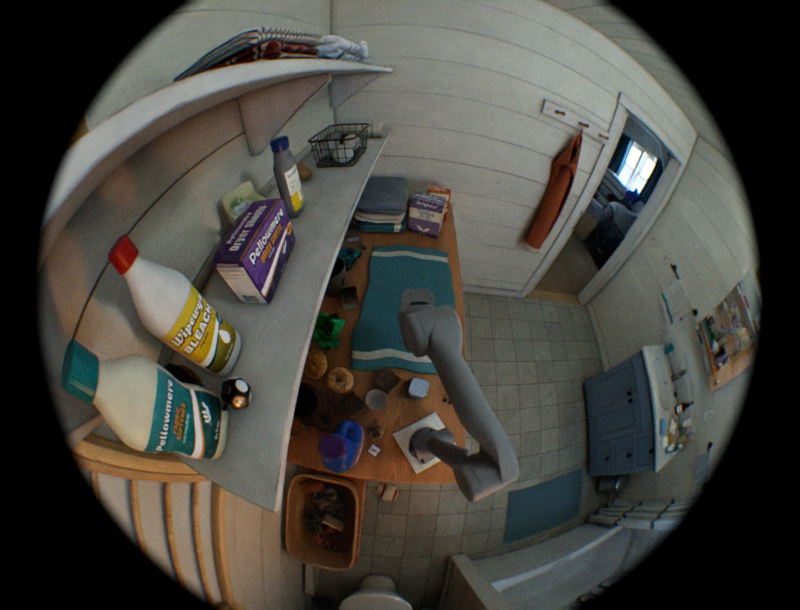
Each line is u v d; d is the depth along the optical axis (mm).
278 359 317
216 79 68
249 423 253
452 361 278
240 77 88
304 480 804
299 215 518
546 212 1169
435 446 429
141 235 199
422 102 860
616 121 578
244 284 321
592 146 798
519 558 601
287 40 132
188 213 309
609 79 393
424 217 1075
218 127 302
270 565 336
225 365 277
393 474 563
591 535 483
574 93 586
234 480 194
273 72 120
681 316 689
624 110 489
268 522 484
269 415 266
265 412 267
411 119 948
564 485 1025
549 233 1356
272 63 110
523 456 1248
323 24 426
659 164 1675
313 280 406
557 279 2265
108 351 130
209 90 69
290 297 383
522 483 1116
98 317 114
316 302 380
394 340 830
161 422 118
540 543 725
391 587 538
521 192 1210
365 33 535
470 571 552
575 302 2079
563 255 2524
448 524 974
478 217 1431
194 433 167
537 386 1573
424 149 1091
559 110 697
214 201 380
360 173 655
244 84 99
